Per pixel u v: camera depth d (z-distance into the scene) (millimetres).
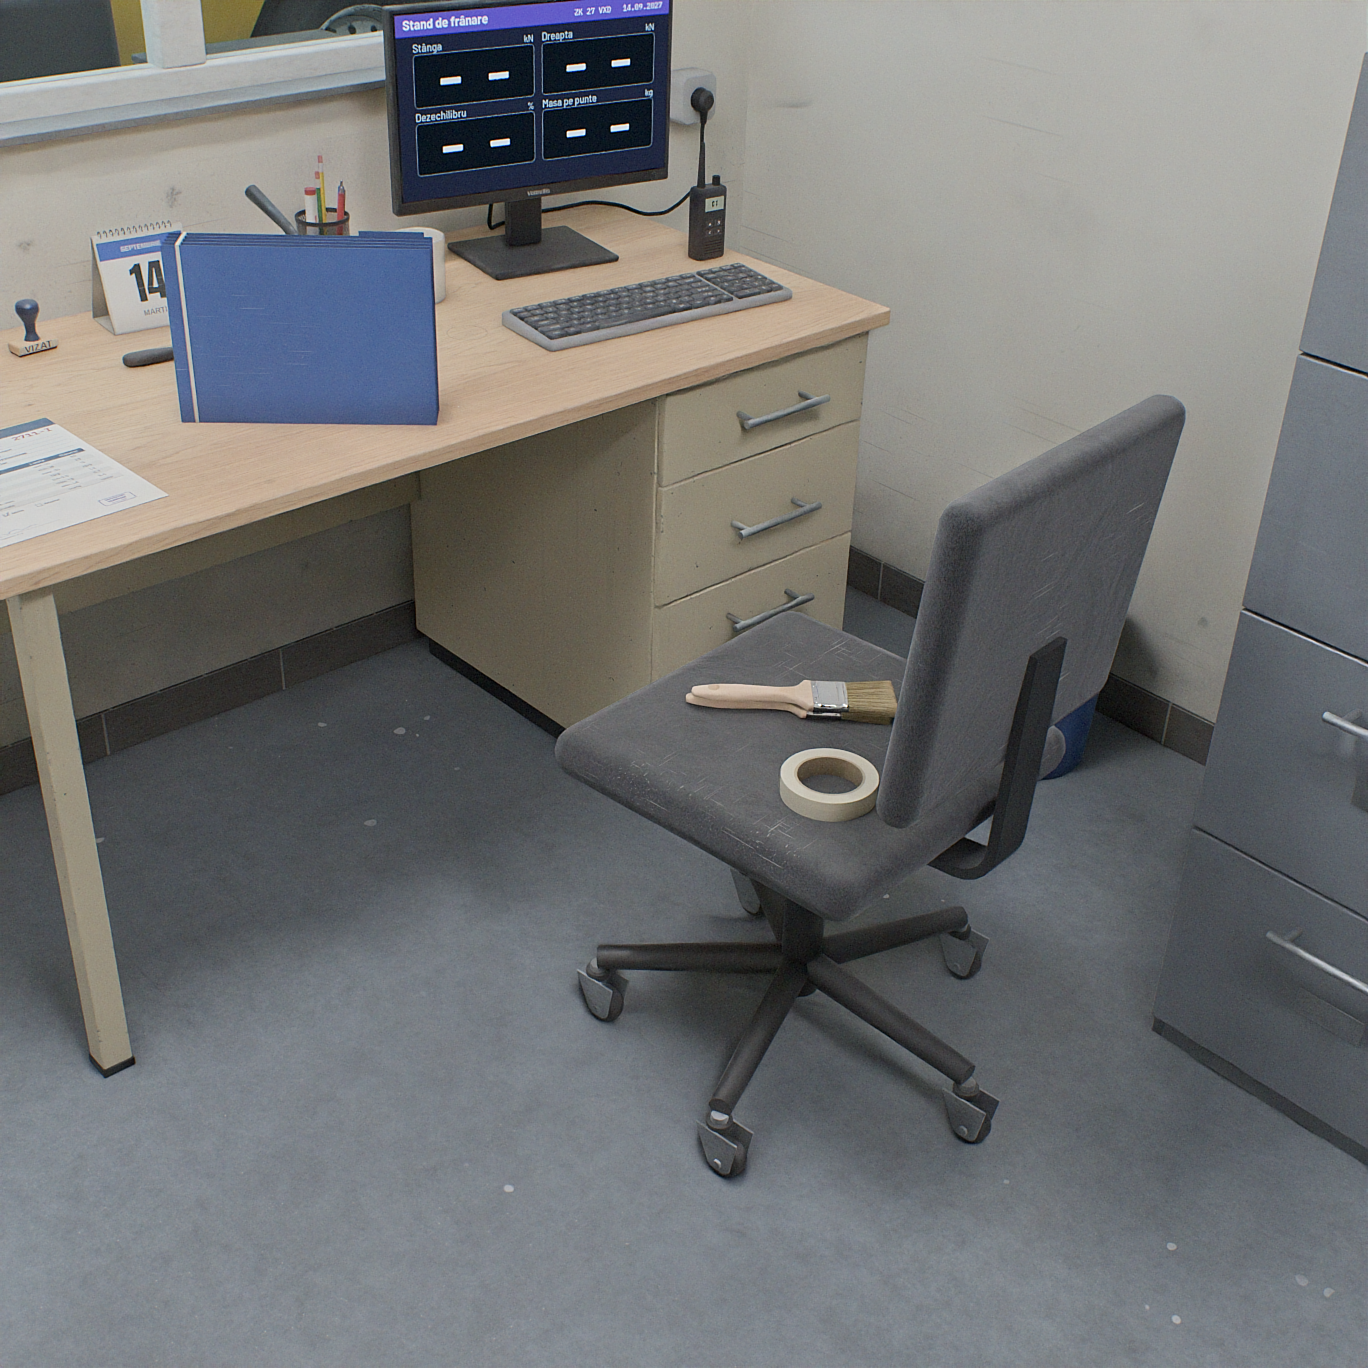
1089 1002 2507
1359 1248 2145
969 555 1674
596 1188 2187
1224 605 2897
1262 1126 2312
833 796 2023
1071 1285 2084
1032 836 2841
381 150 2838
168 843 2754
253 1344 1978
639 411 2548
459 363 2465
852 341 2719
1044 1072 2385
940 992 2515
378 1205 2153
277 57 2702
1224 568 2873
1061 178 2861
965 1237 2140
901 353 3243
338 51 2767
